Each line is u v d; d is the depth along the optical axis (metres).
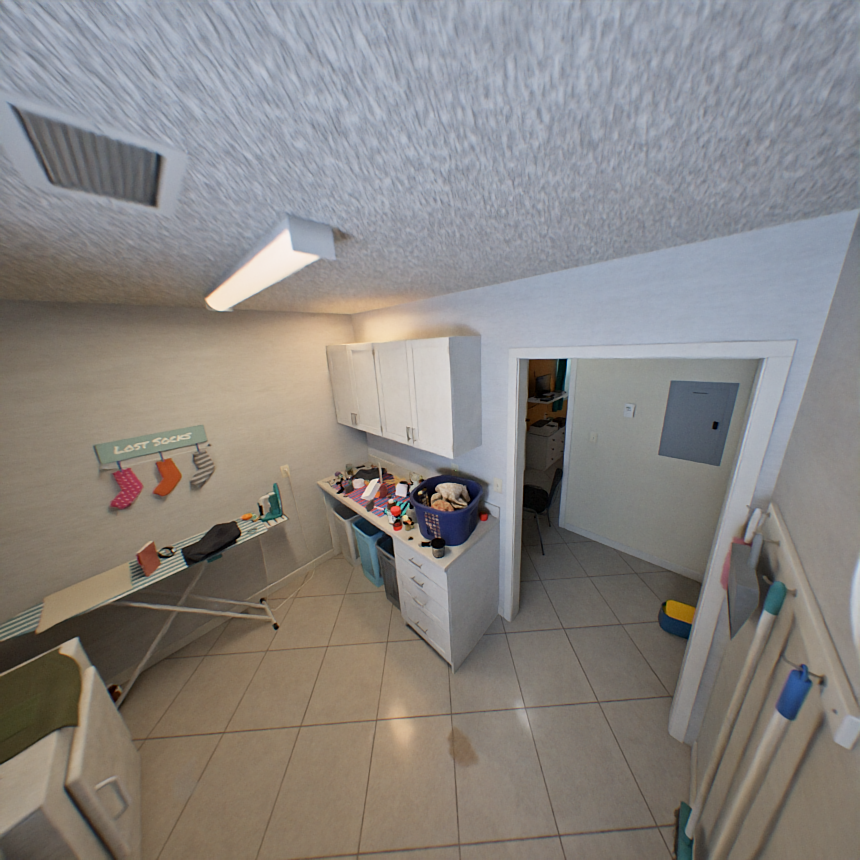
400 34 0.298
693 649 1.362
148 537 1.908
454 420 1.718
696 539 2.412
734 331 1.040
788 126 0.465
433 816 1.311
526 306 1.548
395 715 1.676
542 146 0.483
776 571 0.893
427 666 1.922
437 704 1.717
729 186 0.651
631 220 0.818
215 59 0.313
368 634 2.156
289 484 2.550
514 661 1.925
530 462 4.781
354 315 2.711
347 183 0.562
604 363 2.582
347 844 1.248
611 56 0.333
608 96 0.389
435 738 1.569
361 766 1.479
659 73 0.358
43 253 0.840
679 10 0.289
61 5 0.259
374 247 0.932
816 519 0.713
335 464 2.861
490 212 0.721
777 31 0.314
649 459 2.514
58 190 0.532
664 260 1.125
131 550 1.856
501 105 0.394
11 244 0.766
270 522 2.201
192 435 1.988
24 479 1.512
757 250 0.960
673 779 1.383
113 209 0.615
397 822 1.299
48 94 0.344
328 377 2.672
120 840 1.051
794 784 0.588
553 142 0.474
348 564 2.864
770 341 0.978
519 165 0.532
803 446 0.878
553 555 2.845
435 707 1.703
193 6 0.265
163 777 1.476
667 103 0.406
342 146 0.459
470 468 2.123
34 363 1.482
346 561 2.906
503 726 1.604
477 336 1.764
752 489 1.094
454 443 1.754
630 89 0.379
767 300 0.970
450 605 1.712
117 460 1.742
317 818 1.322
